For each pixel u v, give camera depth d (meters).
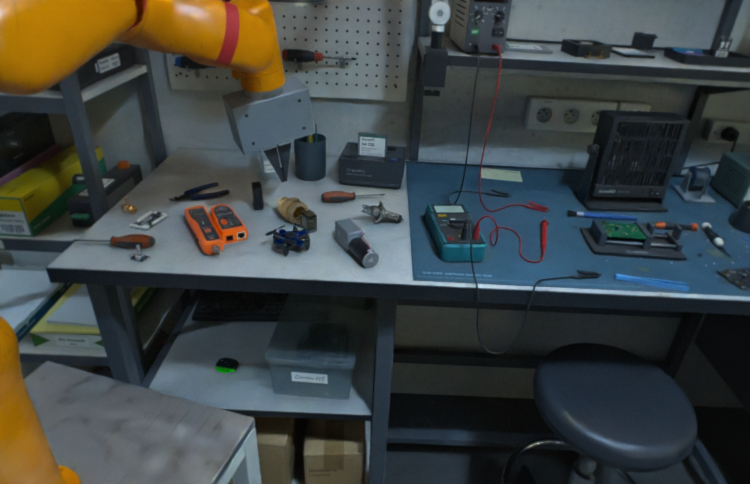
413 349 1.747
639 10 1.217
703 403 1.862
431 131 1.368
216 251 0.896
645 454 0.933
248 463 0.784
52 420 0.753
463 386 1.831
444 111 1.341
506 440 1.539
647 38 1.175
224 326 1.358
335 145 1.390
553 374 1.091
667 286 0.891
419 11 1.223
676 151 1.112
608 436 0.955
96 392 0.803
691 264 0.971
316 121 1.358
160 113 1.351
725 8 1.203
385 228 1.039
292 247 0.954
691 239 1.062
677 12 1.218
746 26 1.232
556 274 0.915
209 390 1.161
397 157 1.205
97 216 1.097
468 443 1.536
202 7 0.625
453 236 0.940
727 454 1.687
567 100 1.286
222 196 1.132
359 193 1.183
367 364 1.260
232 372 1.214
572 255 0.978
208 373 1.207
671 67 1.023
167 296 1.526
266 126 0.882
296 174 1.240
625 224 1.032
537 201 1.190
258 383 1.187
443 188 1.229
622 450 0.938
